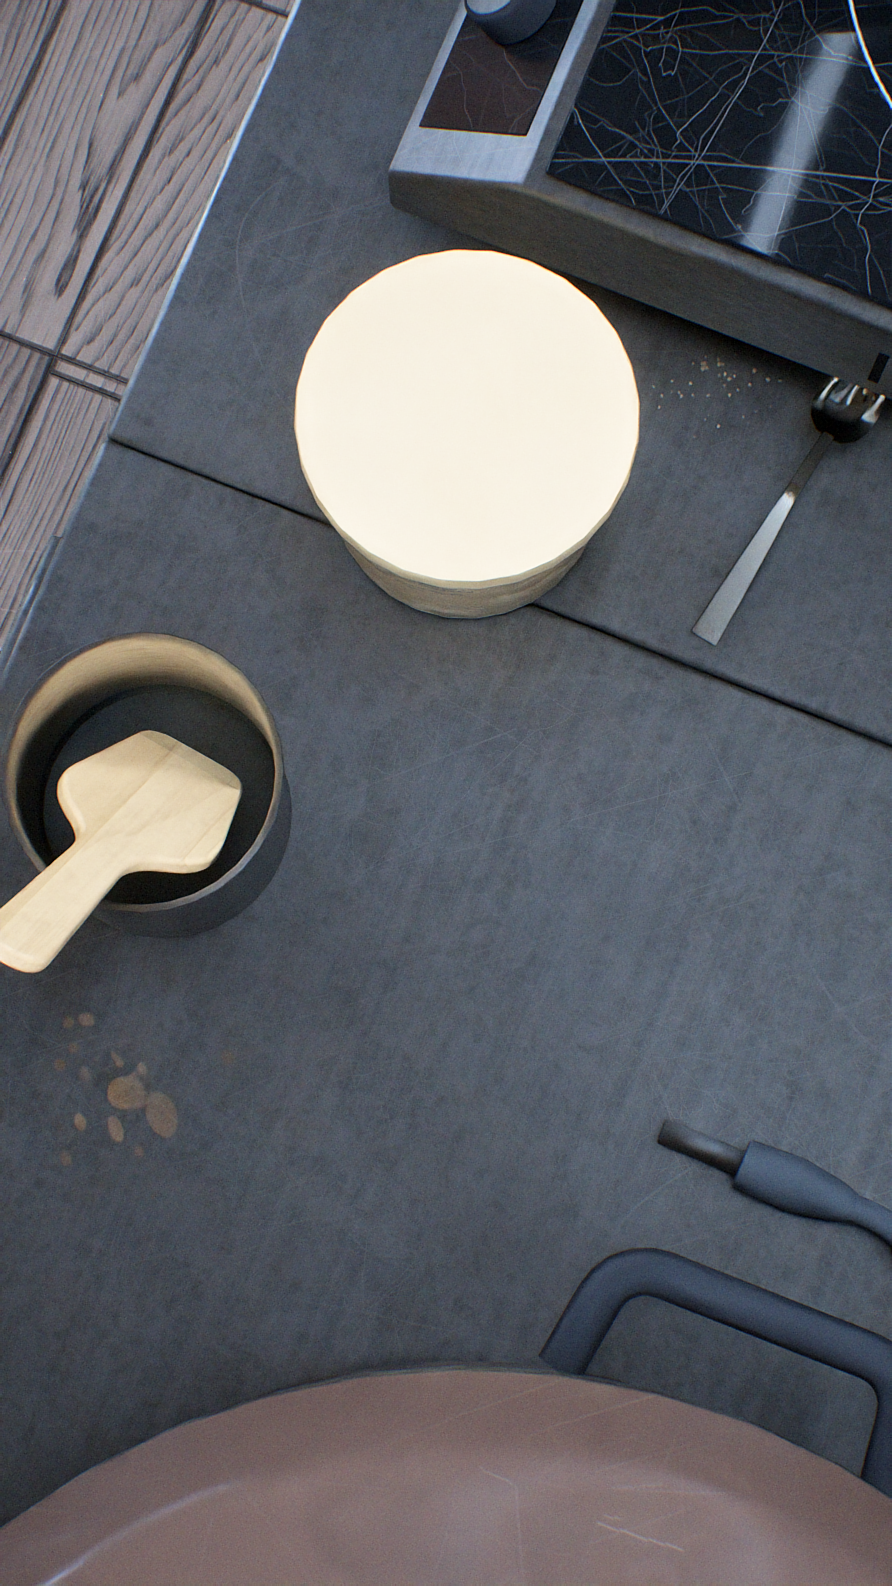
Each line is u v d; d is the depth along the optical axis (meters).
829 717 1.246
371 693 1.248
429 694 1.247
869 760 1.243
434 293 1.157
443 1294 1.216
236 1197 1.221
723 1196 1.220
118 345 2.196
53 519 2.179
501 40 1.206
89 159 2.214
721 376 1.265
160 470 1.260
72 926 1.083
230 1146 1.224
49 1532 0.905
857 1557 0.893
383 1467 0.893
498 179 1.189
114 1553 0.891
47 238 2.206
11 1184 1.222
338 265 1.271
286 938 1.235
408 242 1.273
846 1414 1.209
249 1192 1.221
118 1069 1.228
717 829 1.240
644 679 1.248
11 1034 1.230
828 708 1.246
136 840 1.154
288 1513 0.890
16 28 2.228
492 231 1.239
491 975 1.232
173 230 2.207
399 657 1.250
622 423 1.149
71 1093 1.227
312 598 1.253
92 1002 1.231
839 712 1.246
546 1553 0.886
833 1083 1.226
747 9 1.187
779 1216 1.219
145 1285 1.216
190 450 1.261
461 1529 0.888
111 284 2.202
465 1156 1.223
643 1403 0.915
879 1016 1.230
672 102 1.181
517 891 1.237
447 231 1.273
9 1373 1.212
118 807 1.169
